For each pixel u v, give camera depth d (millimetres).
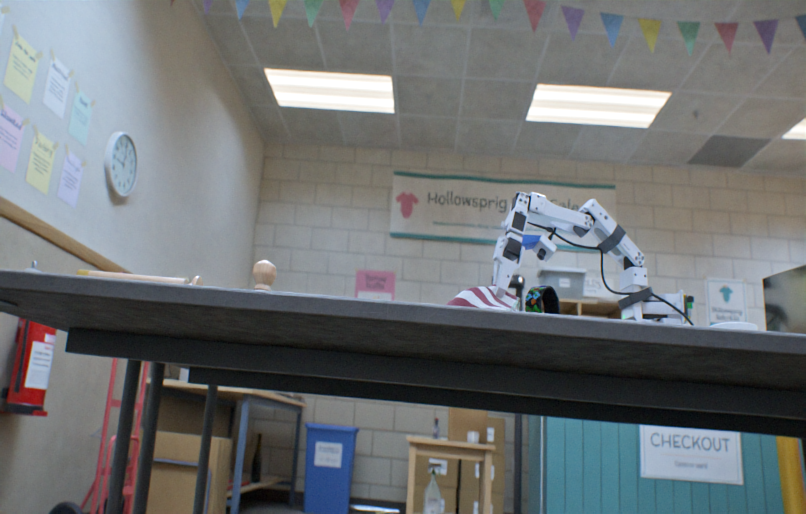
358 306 850
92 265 3079
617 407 1809
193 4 4181
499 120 5295
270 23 4316
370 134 5764
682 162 5723
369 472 5340
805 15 3362
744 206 5724
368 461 5362
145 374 3202
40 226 2629
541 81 4682
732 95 4592
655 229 5717
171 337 1225
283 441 5437
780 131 5014
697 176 5815
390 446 5381
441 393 1843
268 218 5930
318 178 6001
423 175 5934
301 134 5900
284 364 1200
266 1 4094
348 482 4920
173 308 893
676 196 5779
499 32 4180
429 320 840
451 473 4947
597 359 986
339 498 4891
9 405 2387
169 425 4128
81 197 2952
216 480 3253
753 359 859
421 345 1027
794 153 5340
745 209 5717
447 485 4928
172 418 4173
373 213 5889
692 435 3309
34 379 2433
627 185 5829
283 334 1049
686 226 5708
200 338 1203
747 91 4526
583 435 3343
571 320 831
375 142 5912
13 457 2531
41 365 2461
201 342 1219
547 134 5462
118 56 3230
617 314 5261
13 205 2447
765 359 851
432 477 3733
